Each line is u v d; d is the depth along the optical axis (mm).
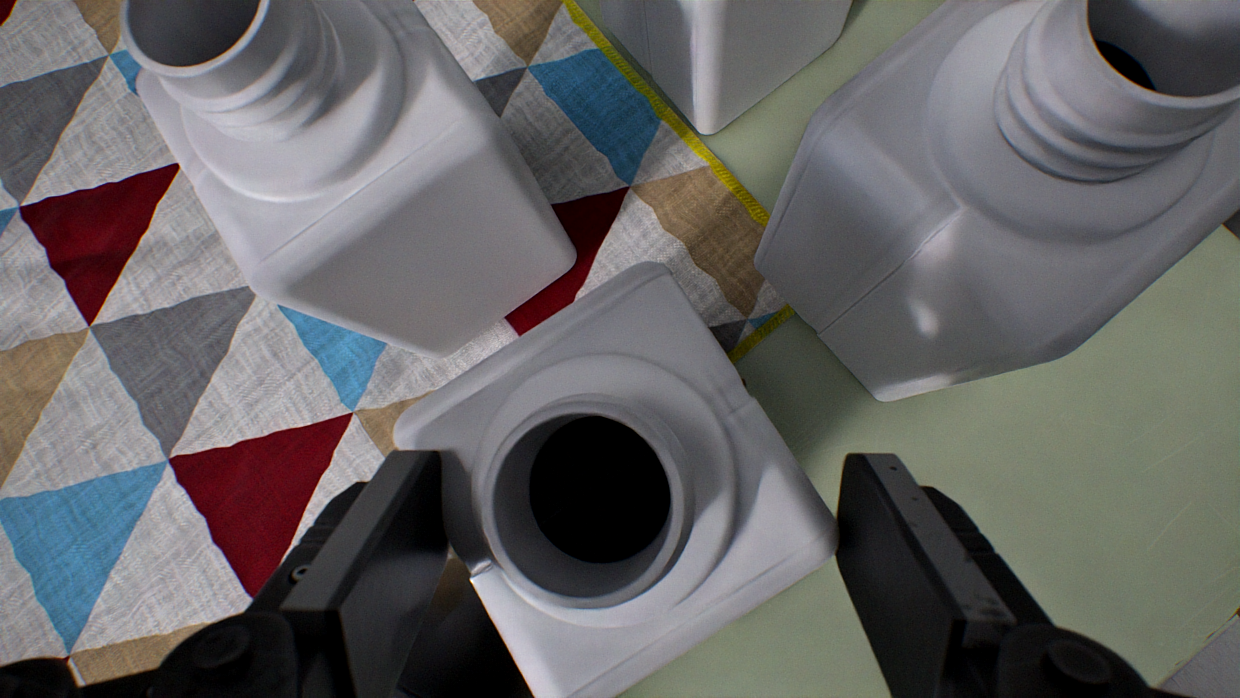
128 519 211
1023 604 75
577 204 212
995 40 103
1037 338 102
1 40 252
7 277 232
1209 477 177
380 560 81
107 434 217
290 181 114
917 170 107
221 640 63
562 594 77
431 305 164
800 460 190
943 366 133
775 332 198
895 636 83
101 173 236
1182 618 172
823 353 195
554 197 213
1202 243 188
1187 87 93
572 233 210
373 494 90
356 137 114
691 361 105
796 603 184
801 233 148
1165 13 92
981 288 105
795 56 196
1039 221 98
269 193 117
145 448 214
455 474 106
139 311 224
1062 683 59
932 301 119
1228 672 430
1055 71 86
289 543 203
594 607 76
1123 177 97
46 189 237
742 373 197
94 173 236
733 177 207
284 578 80
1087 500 180
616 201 210
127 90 241
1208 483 177
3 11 254
